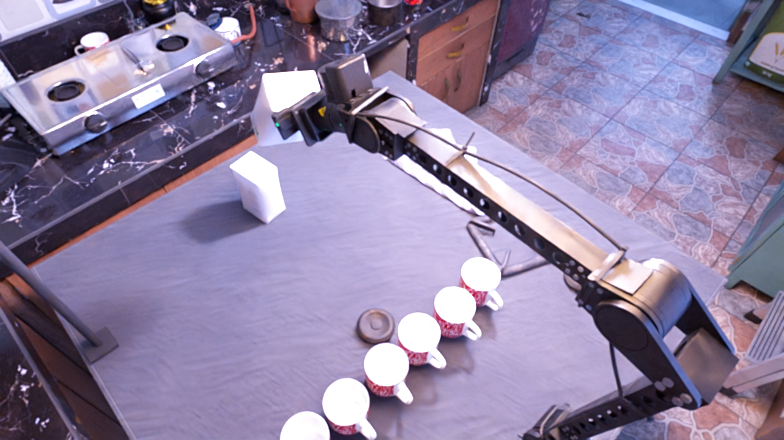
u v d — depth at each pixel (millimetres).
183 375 1004
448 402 975
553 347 1051
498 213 601
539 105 2800
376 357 989
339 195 1322
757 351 1628
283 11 1928
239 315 1092
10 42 1517
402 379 913
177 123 1496
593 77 2979
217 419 950
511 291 1138
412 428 943
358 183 1351
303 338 1058
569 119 2725
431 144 637
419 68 2137
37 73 1476
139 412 956
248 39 1797
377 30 1846
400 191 1334
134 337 1056
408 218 1274
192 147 1437
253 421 948
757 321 1920
